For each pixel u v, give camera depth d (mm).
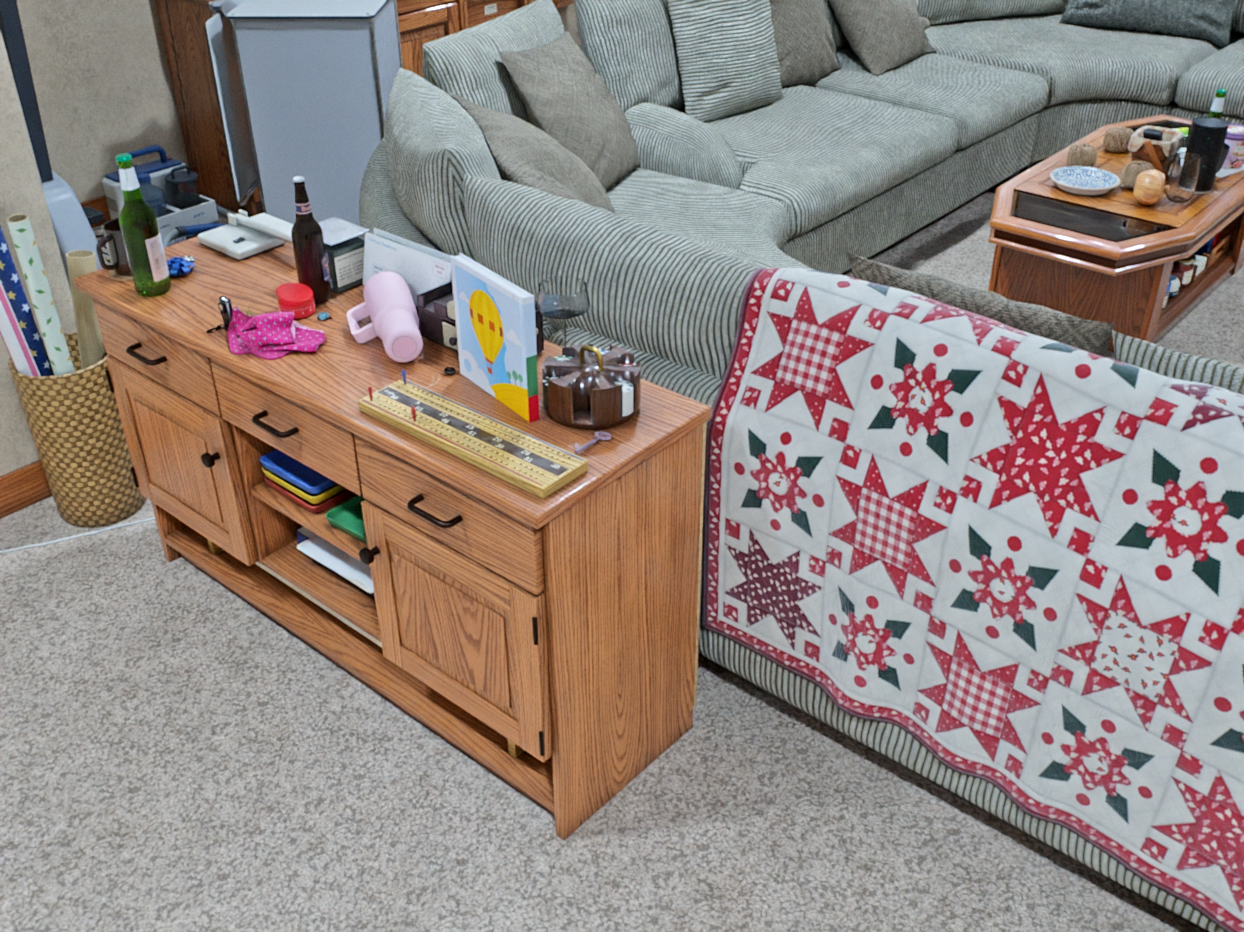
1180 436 1657
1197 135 3598
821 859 2129
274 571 2505
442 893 2078
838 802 2236
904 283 2082
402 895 2075
